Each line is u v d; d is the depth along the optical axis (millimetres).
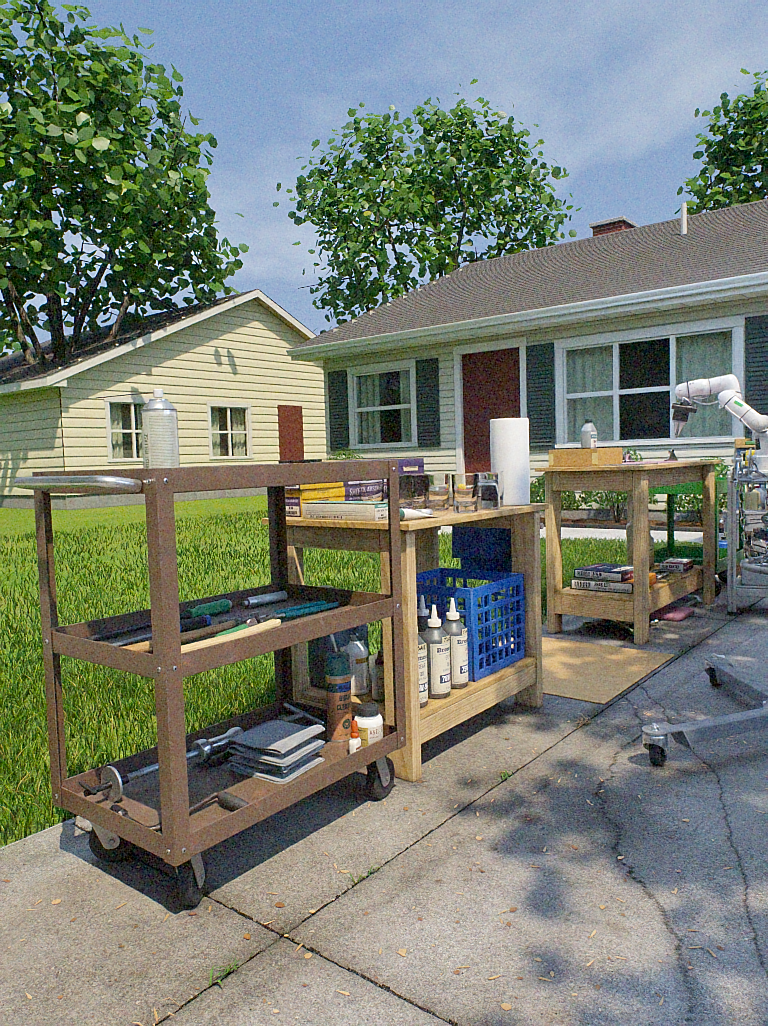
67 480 1338
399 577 1838
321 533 2115
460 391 10431
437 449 10744
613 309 8603
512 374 9969
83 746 2243
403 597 1949
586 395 9327
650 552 4141
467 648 2222
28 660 3278
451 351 10471
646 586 3316
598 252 12088
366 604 1748
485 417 10270
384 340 10585
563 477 3465
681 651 3146
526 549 2501
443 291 12971
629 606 3314
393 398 13165
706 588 4096
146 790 1652
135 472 1336
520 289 10874
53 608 1599
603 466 3304
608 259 11112
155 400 1353
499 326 9525
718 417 8546
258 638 1488
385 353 11189
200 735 1901
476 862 1574
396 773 2006
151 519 1311
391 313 12305
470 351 10266
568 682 2774
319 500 2294
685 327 8503
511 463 2430
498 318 9410
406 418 11315
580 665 2990
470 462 10481
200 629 1621
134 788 1664
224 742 1820
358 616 1725
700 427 8710
